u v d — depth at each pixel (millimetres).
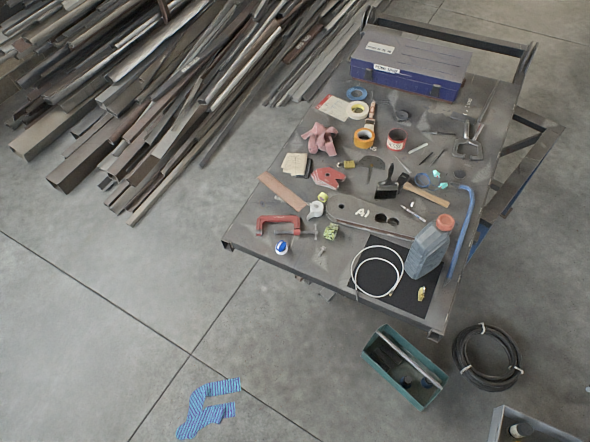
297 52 4254
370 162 2225
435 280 1841
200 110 3642
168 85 3562
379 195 2065
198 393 2543
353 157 2252
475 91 2487
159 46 4103
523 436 2214
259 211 2087
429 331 1762
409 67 2358
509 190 2215
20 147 3515
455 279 1843
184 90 3727
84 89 3754
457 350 2558
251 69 4049
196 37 4074
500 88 2491
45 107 3907
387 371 2540
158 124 3540
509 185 2233
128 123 3574
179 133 3512
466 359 2523
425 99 2470
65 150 3472
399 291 1820
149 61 3982
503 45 2713
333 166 2224
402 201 2082
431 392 2489
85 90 3767
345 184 2155
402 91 2509
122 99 3686
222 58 3784
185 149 3542
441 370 2433
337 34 4399
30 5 3376
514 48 2694
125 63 3791
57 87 3668
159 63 3807
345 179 2173
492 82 2523
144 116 3440
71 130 3661
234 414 2470
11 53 3301
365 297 1816
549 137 2403
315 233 1982
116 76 3741
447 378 2415
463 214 2025
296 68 4109
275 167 2238
